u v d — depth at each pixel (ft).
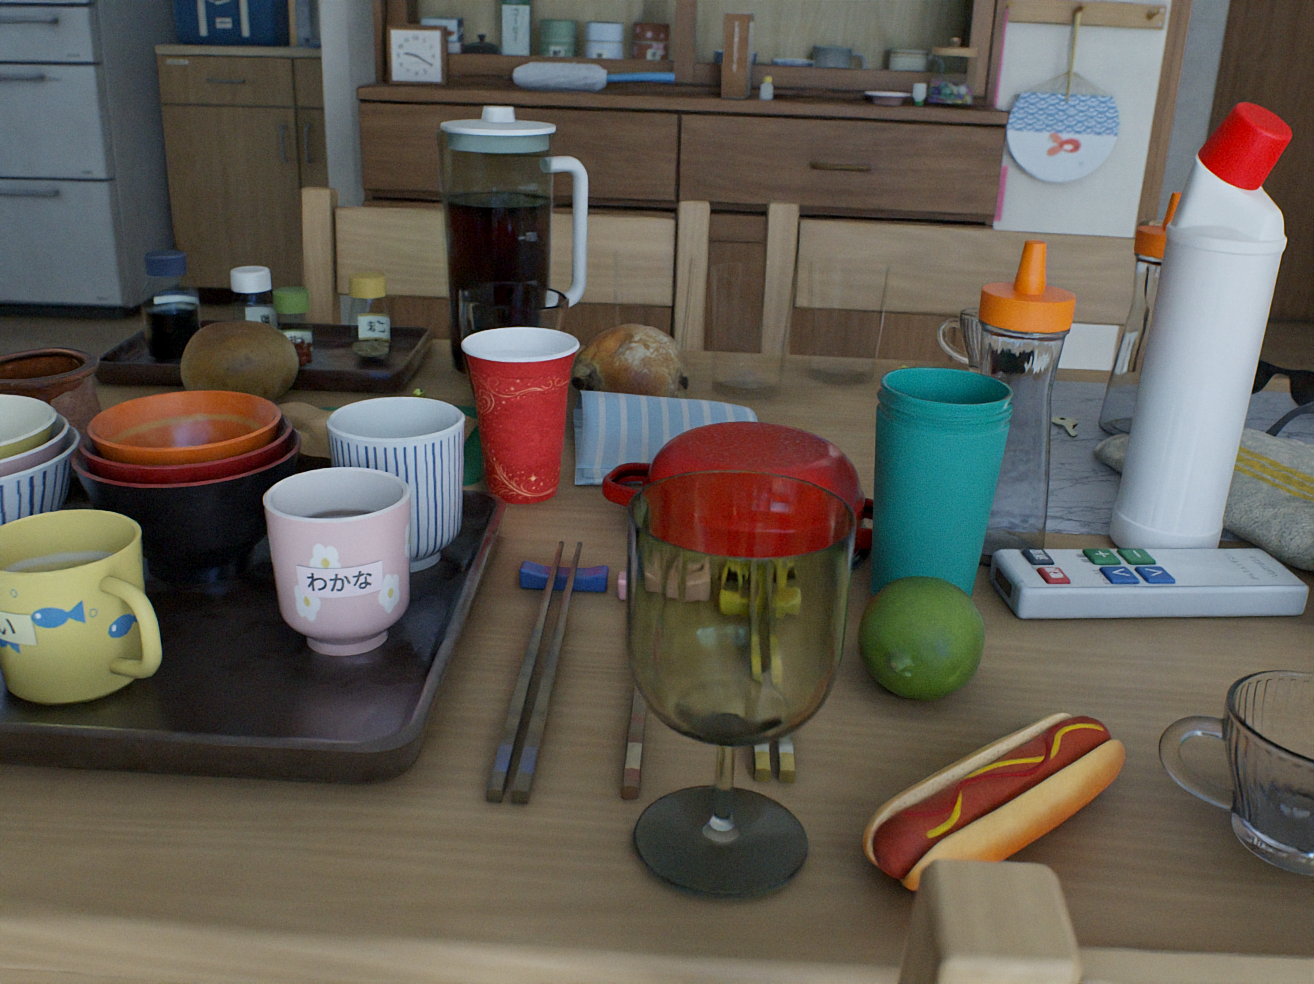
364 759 1.720
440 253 4.319
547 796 1.760
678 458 2.505
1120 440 3.112
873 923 1.533
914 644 1.936
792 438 2.608
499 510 2.522
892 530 2.264
